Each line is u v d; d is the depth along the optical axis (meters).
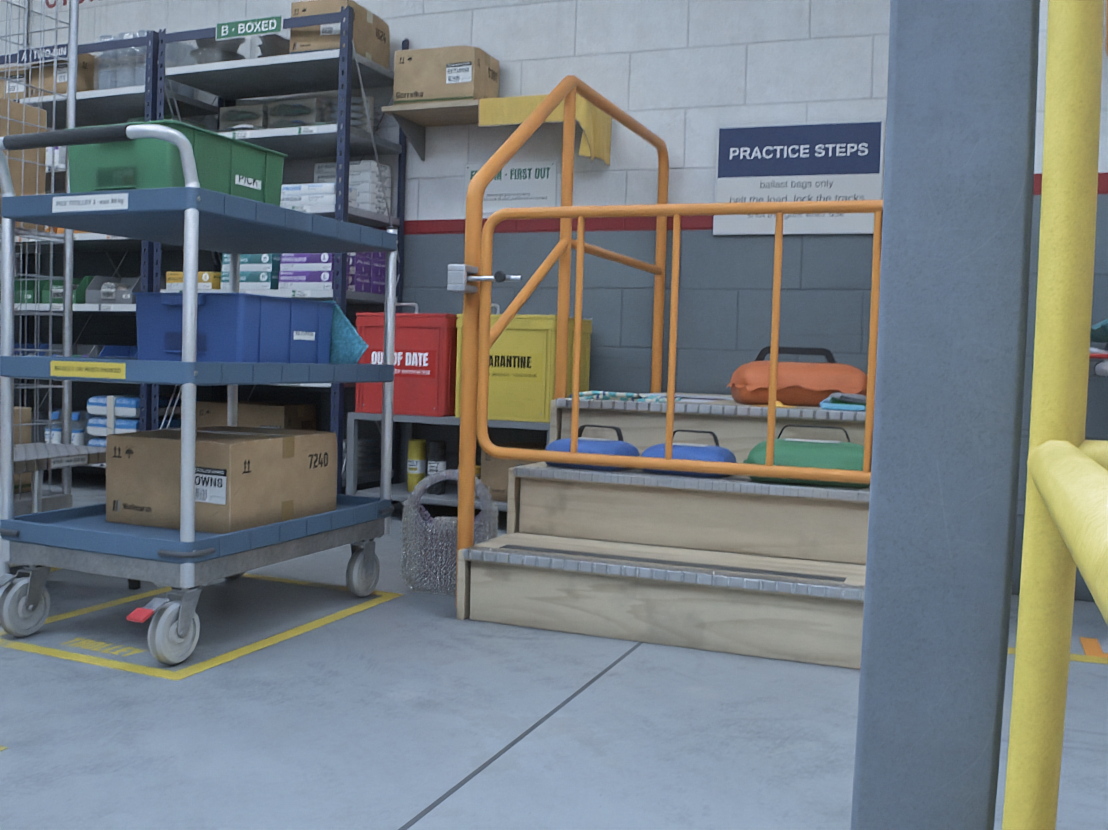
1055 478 0.598
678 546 2.626
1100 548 0.370
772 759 1.683
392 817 1.427
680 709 1.920
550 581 2.453
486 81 4.123
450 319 3.897
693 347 4.019
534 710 1.891
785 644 2.258
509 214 2.438
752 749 1.726
